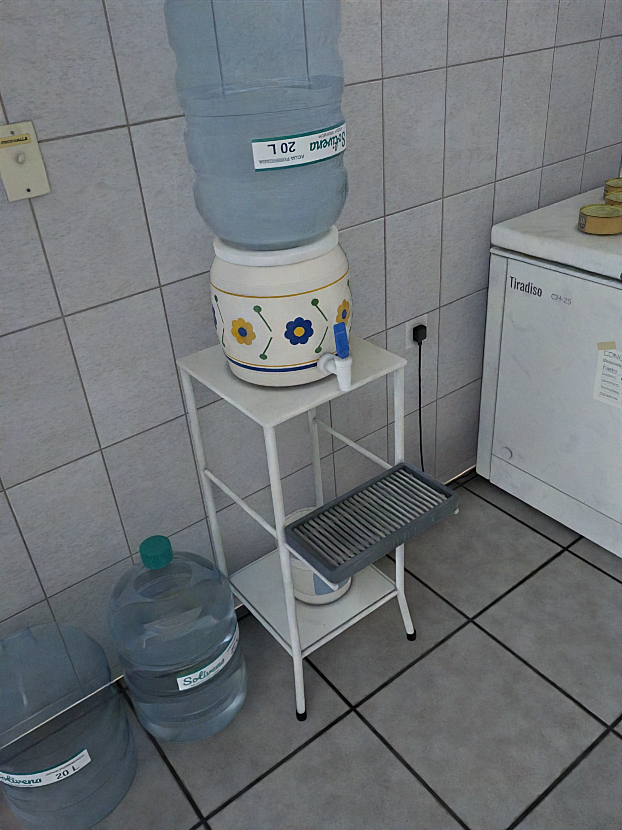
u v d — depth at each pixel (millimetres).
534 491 2056
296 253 1150
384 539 1262
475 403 2203
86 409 1376
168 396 1482
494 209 1891
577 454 1870
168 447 1536
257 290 1166
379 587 1675
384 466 1515
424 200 1717
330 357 1247
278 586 1702
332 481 1924
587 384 1758
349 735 1545
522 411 1974
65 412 1351
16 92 1086
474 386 2162
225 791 1458
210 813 1421
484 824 1364
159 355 1429
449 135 1682
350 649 1743
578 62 1864
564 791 1406
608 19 1870
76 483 1428
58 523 1440
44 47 1085
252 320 1195
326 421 1814
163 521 1610
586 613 1784
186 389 1435
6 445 1304
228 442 1636
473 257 1916
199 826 1401
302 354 1228
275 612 1632
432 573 1942
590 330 1690
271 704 1626
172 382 1475
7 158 1107
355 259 1654
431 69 1571
